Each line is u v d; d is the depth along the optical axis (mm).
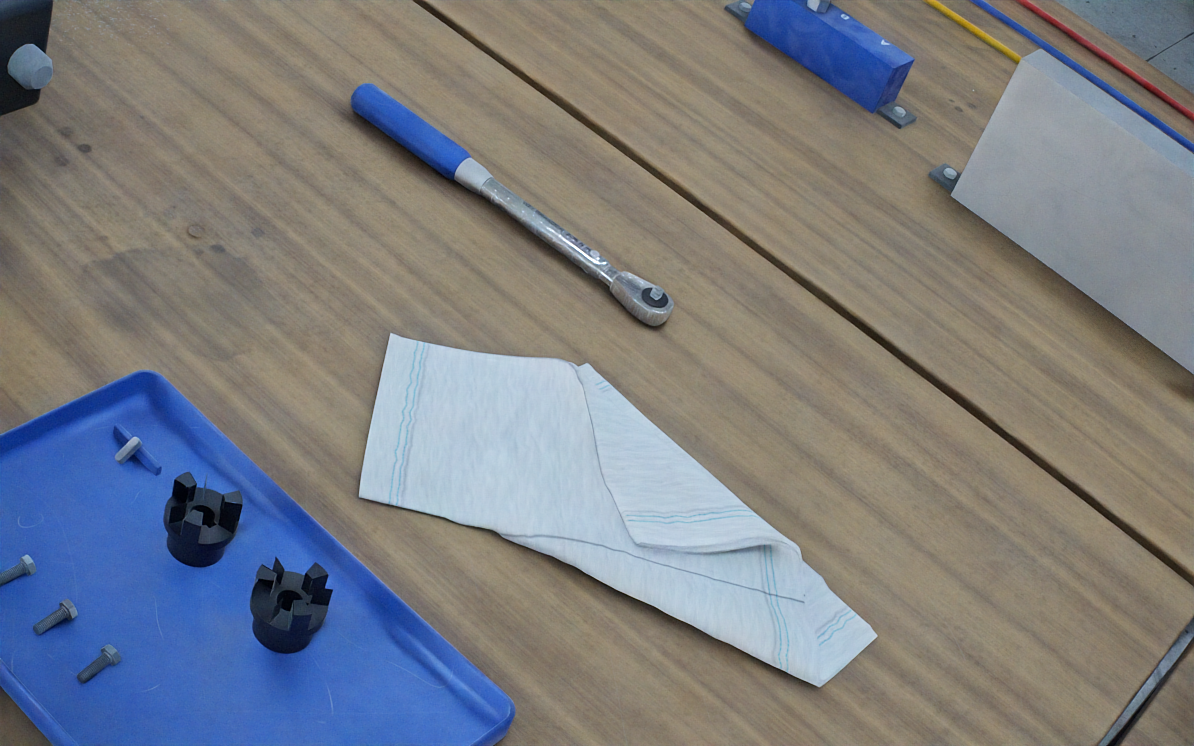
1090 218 1349
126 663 818
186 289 1044
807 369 1179
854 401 1168
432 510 966
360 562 894
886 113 1489
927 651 1005
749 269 1248
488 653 903
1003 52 1676
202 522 889
